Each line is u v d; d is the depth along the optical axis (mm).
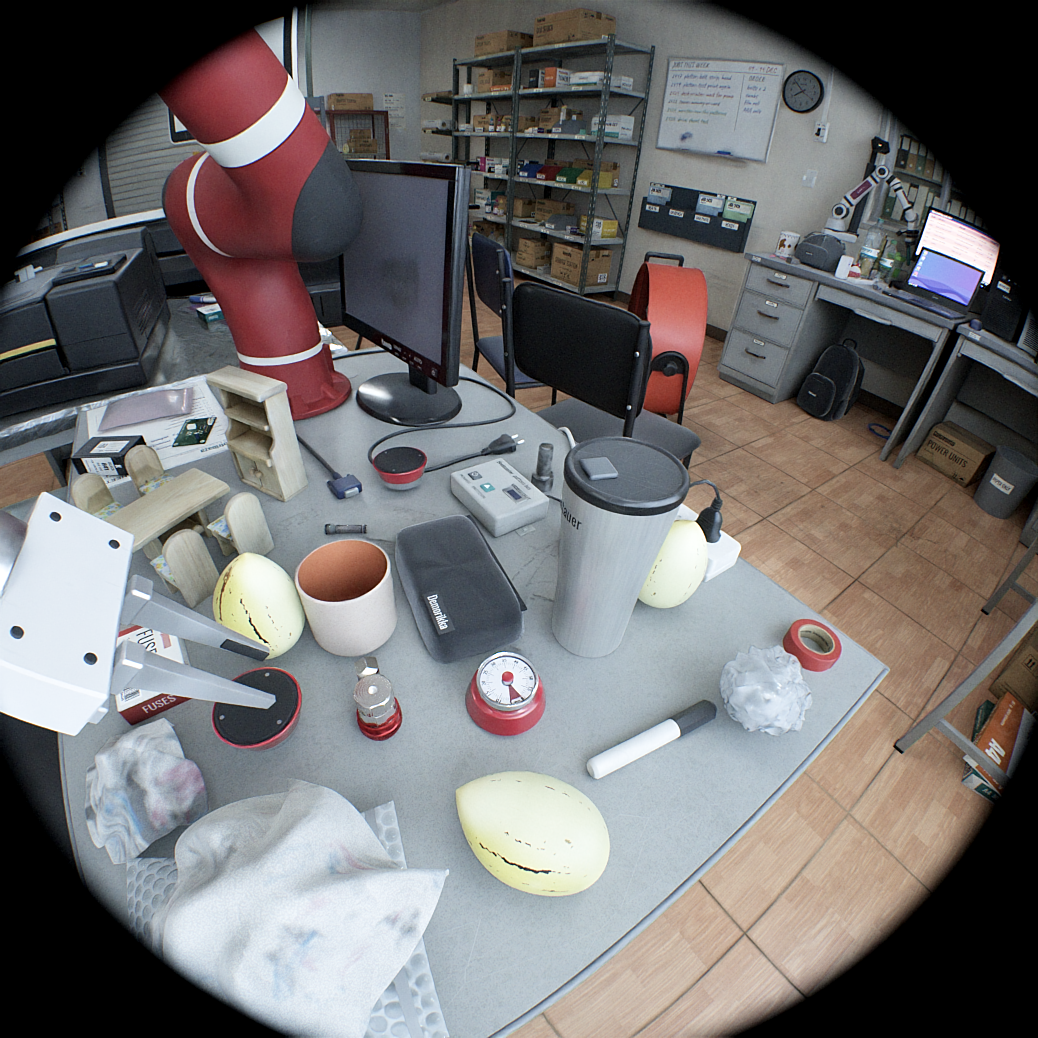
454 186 528
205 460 673
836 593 1581
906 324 1994
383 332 765
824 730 403
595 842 280
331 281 1670
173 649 402
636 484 342
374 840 265
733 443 2341
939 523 1937
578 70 3641
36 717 178
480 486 602
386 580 411
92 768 332
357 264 758
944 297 1983
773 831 995
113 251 920
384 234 671
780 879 916
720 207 3167
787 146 2652
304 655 438
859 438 2498
